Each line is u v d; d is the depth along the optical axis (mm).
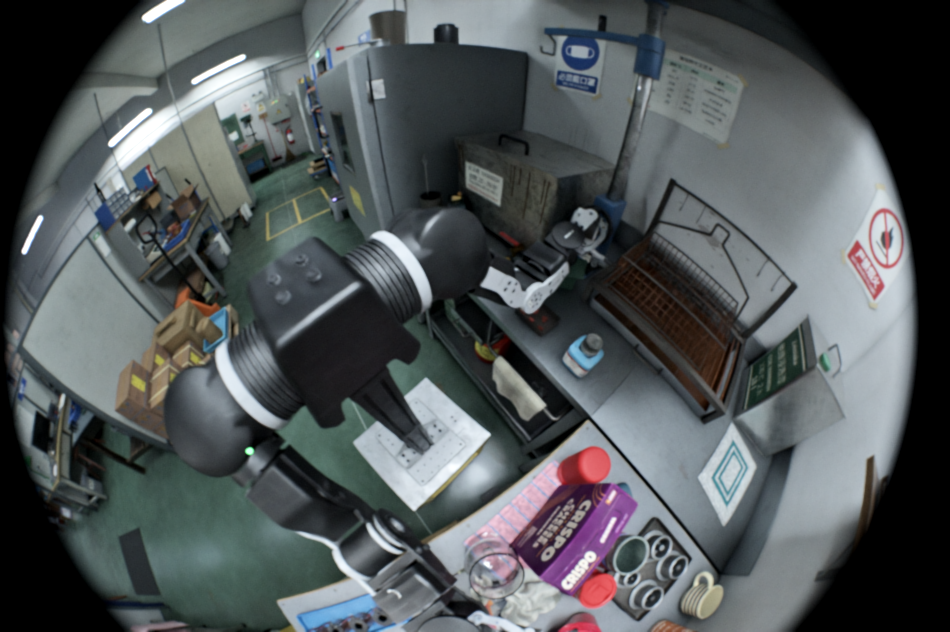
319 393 205
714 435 453
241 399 155
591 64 540
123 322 815
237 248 2417
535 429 1122
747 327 544
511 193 731
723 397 445
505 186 734
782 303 368
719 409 421
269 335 153
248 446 157
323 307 167
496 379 813
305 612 243
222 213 2712
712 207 492
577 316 704
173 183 1777
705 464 413
